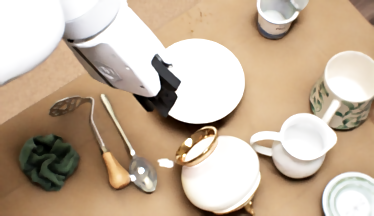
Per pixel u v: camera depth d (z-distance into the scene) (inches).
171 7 62.38
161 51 31.26
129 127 45.53
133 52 29.97
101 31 29.54
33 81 59.18
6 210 43.16
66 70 59.67
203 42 45.26
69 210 43.31
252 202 43.92
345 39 48.58
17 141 44.89
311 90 46.32
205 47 45.45
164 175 44.39
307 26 48.86
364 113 44.69
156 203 43.68
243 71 47.36
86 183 44.01
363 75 45.30
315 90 45.28
